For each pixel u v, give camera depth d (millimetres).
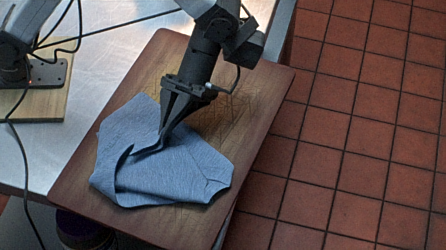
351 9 2744
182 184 1147
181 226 1128
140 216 1139
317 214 2179
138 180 1140
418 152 2323
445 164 2293
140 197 1142
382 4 2766
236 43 1142
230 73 1327
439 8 2760
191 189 1142
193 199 1133
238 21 1101
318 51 2602
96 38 1399
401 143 2346
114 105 1279
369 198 2214
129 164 1165
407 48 2620
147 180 1141
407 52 2606
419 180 2255
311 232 2140
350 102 2454
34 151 1230
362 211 2185
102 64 1356
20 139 1246
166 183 1143
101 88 1319
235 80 1188
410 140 2354
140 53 1359
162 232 1121
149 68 1334
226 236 2131
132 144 1165
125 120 1228
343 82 2510
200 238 1115
